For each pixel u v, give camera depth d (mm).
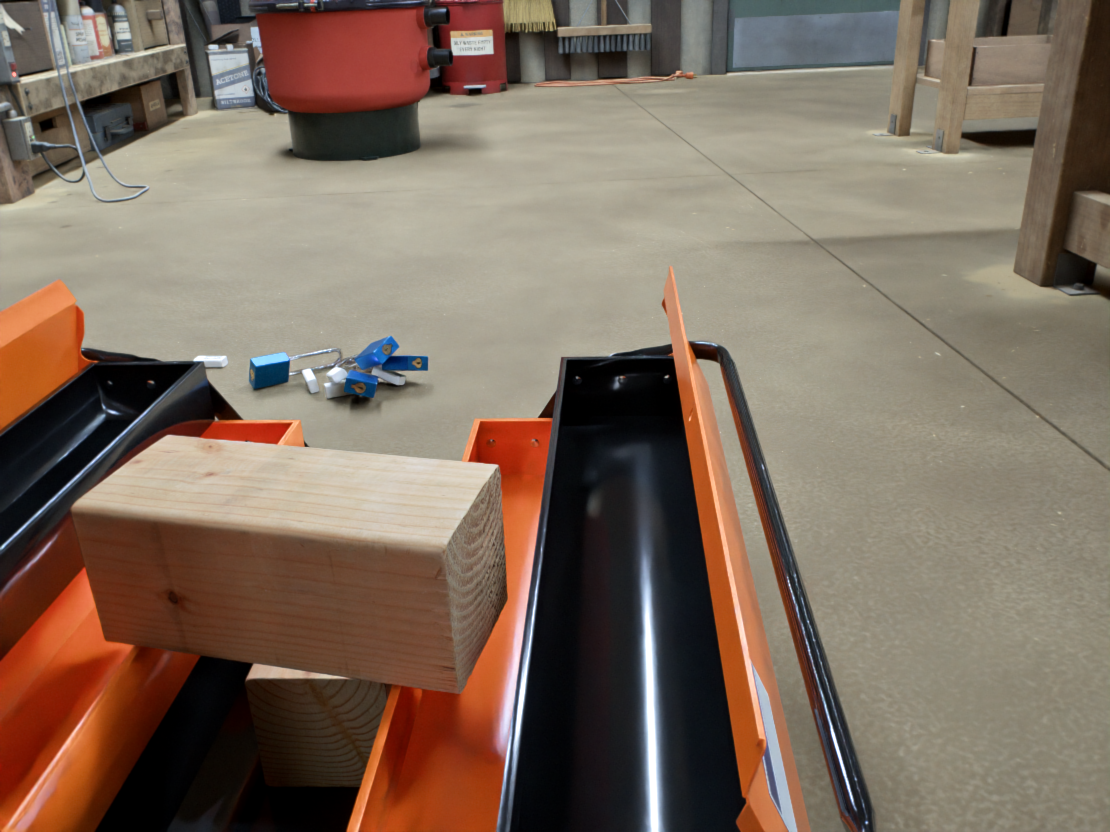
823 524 919
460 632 478
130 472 526
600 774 432
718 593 365
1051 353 1293
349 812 617
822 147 2810
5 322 688
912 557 863
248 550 477
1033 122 3090
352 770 630
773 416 1143
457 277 1723
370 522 469
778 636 768
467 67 4358
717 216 2074
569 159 2778
